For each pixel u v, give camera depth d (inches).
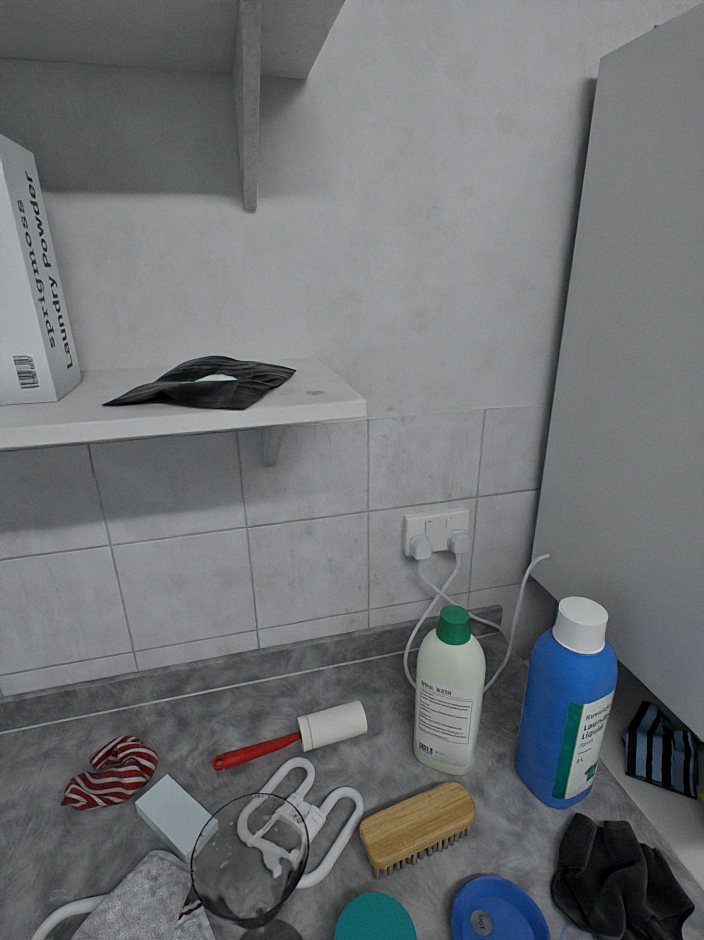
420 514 33.76
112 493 28.30
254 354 27.67
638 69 23.39
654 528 25.30
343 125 24.83
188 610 32.18
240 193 24.76
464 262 28.79
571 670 23.53
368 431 30.90
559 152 27.93
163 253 24.84
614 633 28.89
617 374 26.61
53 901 22.94
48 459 26.80
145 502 28.96
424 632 37.25
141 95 22.44
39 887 23.47
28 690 31.35
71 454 27.01
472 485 34.27
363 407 19.44
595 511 29.36
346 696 33.62
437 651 25.81
